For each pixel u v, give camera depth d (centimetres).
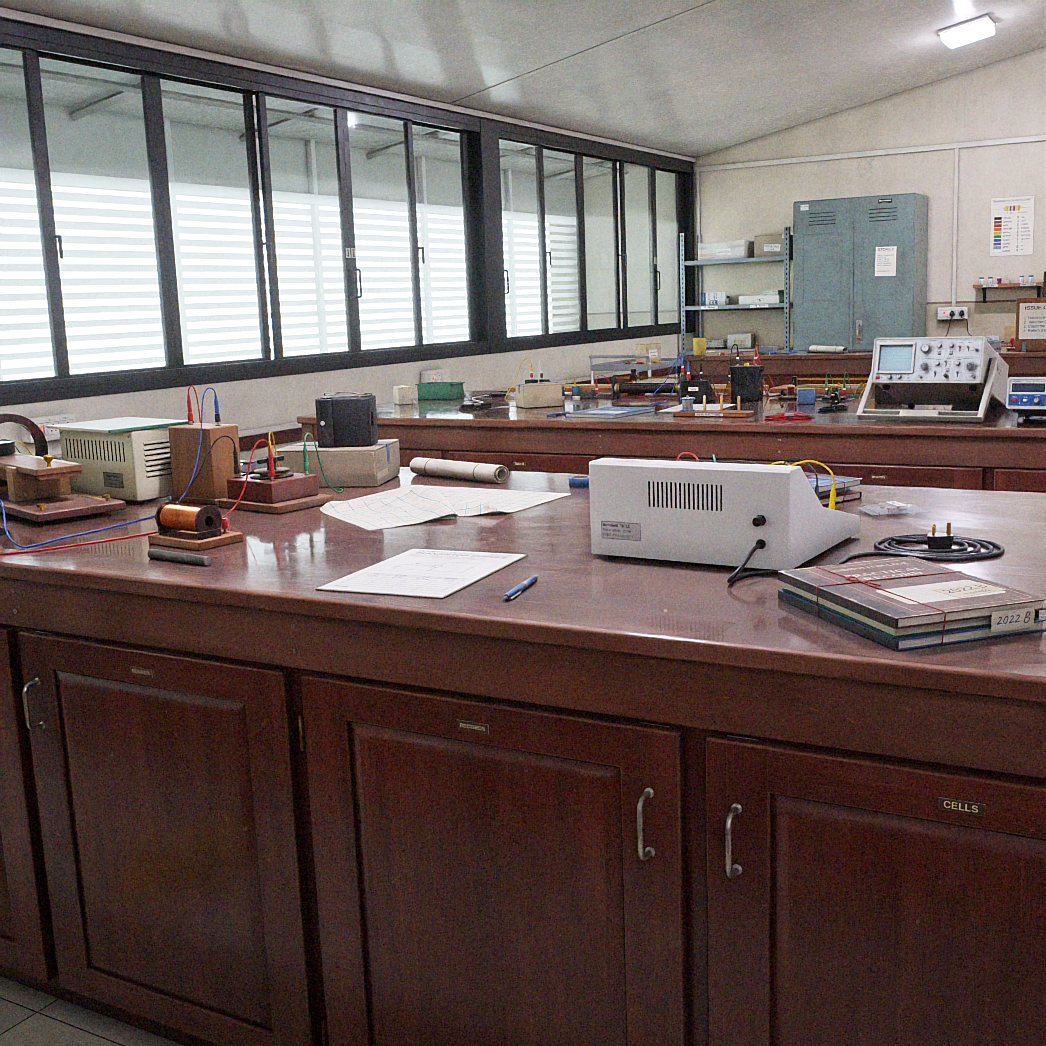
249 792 189.9
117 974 214.6
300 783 186.3
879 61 799.5
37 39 449.7
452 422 444.8
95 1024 226.1
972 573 174.0
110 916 211.9
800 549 180.4
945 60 836.5
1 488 275.4
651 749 152.0
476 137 718.9
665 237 1039.9
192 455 265.9
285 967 192.1
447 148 848.1
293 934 189.8
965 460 358.8
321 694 178.1
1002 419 371.6
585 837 159.1
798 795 143.2
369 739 175.0
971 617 140.5
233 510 255.9
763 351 780.7
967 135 893.9
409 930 177.4
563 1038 166.7
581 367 848.2
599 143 851.9
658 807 153.0
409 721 170.8
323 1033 189.8
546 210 1024.8
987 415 384.7
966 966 136.4
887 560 166.7
